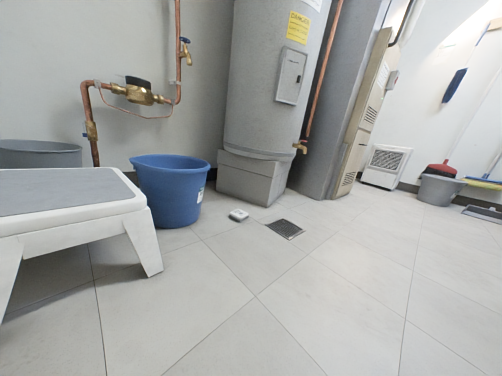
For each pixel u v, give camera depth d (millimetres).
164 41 940
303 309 491
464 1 1817
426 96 2004
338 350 415
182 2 946
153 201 682
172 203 687
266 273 588
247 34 857
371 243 885
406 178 2181
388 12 1117
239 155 1069
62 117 789
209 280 528
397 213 1376
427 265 792
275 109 915
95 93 829
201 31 1042
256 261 633
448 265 823
